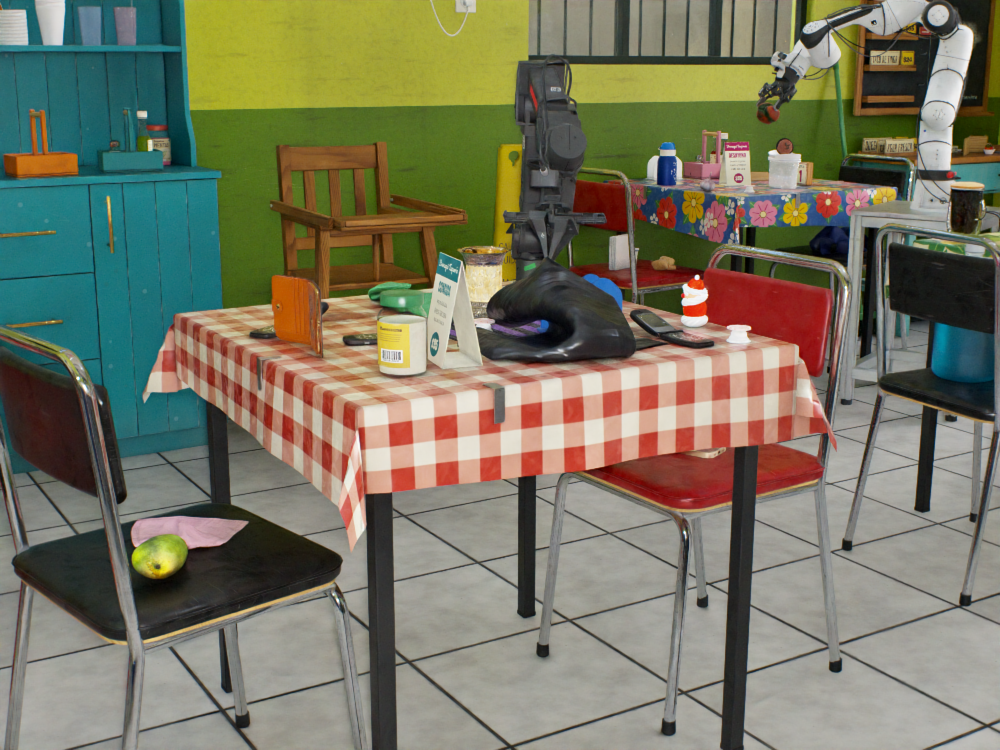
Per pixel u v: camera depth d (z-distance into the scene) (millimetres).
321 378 1901
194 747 2334
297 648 2733
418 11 4708
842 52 5826
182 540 1949
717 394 2060
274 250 4603
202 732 2387
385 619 1871
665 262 4782
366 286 3916
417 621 2868
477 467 1848
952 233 2891
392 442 1766
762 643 2760
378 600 1858
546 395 1890
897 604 2959
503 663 2667
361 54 4626
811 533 3409
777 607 2943
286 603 1964
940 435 4313
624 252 4827
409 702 2503
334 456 1809
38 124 4086
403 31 4693
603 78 5184
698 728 2405
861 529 3438
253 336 2178
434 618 2884
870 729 2400
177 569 1906
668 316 2373
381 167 4232
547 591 2667
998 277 2796
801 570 3159
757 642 2764
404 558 3234
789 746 2341
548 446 1906
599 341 2000
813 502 3651
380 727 1905
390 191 4793
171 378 2423
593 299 2068
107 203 3802
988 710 2470
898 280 3095
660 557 3243
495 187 5024
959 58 4438
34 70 4047
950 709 2474
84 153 4178
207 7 4307
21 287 3762
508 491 3743
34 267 3769
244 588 1896
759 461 2492
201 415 4129
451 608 2937
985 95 6326
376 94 4687
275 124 4511
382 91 4697
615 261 4790
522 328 2257
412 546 3315
